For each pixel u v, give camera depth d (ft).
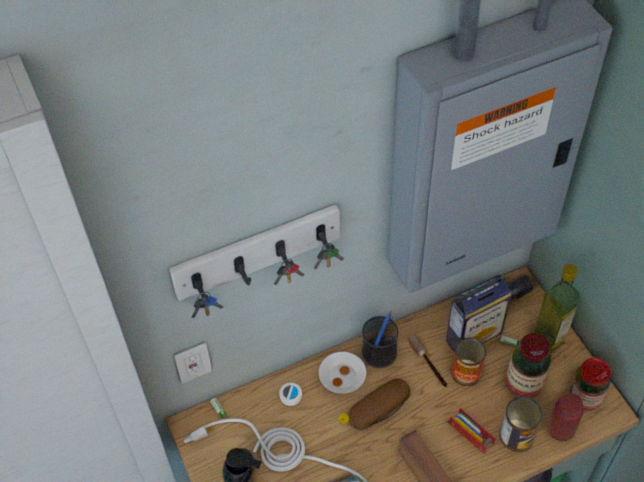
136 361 6.428
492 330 7.323
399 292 7.318
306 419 7.114
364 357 7.404
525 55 5.319
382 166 6.037
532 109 5.654
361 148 5.809
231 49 4.766
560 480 8.599
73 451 6.117
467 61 5.297
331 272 6.685
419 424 7.078
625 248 6.426
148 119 4.865
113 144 4.886
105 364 5.514
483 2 5.329
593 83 5.772
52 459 6.075
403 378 7.303
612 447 7.690
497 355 7.410
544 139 5.954
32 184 4.242
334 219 6.114
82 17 4.243
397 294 7.327
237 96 5.024
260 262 6.102
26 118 4.006
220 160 5.330
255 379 7.324
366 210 6.316
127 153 4.976
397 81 5.471
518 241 6.782
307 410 7.157
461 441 6.995
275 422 7.103
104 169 4.987
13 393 5.373
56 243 4.589
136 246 5.554
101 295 5.033
